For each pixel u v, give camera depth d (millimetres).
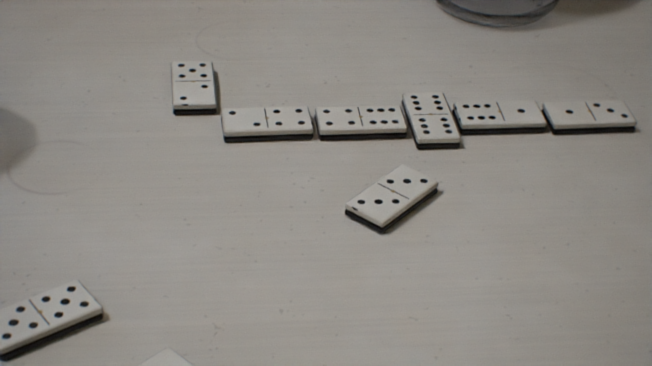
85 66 698
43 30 730
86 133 642
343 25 755
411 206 597
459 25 763
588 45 751
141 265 555
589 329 536
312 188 612
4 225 574
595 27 771
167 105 668
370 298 545
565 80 714
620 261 576
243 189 608
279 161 630
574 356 521
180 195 601
